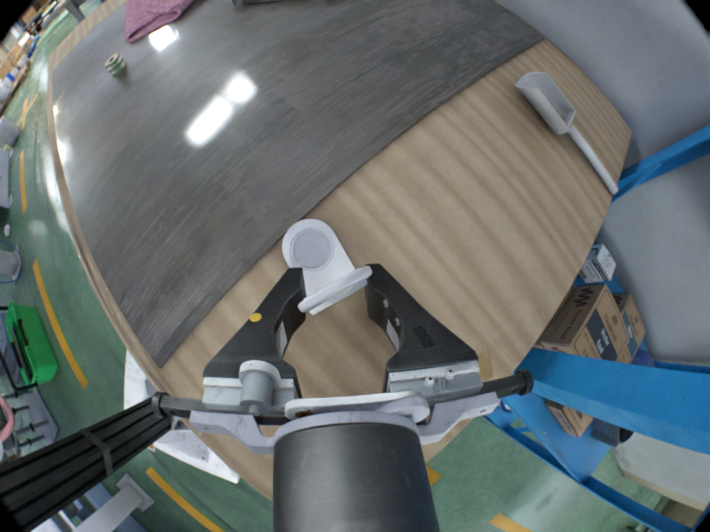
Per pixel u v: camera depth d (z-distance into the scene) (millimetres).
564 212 219
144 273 183
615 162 238
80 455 190
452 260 205
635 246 407
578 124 237
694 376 69
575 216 220
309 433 79
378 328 196
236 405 100
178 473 926
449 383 110
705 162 145
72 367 917
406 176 209
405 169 210
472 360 116
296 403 89
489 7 249
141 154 192
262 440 93
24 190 957
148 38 207
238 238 192
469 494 1016
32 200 965
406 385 111
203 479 937
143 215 188
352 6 226
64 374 903
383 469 69
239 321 190
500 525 999
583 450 437
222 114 201
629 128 254
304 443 76
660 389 94
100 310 976
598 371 165
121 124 193
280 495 67
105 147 190
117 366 958
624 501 264
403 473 70
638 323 405
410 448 80
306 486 65
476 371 114
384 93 213
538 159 223
